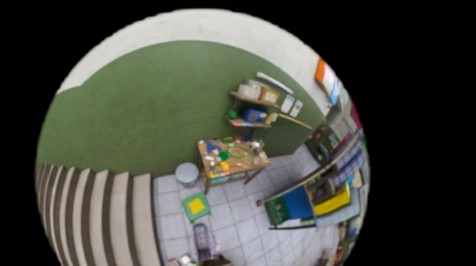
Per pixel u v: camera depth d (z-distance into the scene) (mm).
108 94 317
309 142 2545
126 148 884
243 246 1143
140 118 658
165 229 1246
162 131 873
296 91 483
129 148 903
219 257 1026
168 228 1258
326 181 362
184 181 1263
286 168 1945
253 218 1369
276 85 502
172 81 466
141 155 1071
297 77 295
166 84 475
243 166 973
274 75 399
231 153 1055
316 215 445
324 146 1831
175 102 640
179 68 381
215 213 1412
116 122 572
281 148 1750
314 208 487
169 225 1283
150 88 459
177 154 1262
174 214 1374
